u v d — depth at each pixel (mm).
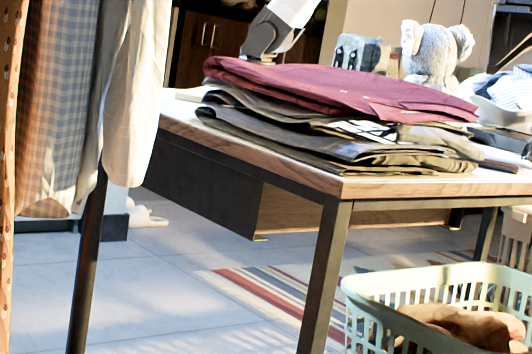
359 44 1679
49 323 2364
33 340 2242
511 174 1263
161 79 925
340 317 2774
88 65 901
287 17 1461
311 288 1087
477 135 1543
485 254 2251
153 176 1385
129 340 2341
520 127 1658
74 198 998
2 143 846
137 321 2478
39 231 3136
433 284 2028
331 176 1022
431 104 1193
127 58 935
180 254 3155
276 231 1253
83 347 1220
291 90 1112
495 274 2140
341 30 4201
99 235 1190
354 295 1750
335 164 1046
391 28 4390
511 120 1602
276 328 2602
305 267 3237
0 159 848
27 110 951
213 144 1188
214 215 1266
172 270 2966
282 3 1463
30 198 903
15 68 842
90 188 977
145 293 2708
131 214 3376
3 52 841
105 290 2676
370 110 1085
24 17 839
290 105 1217
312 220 1292
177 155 1335
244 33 4854
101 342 2299
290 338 2543
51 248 2982
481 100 1618
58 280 2694
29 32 943
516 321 1856
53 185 907
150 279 2841
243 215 1216
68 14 866
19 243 2978
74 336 1211
